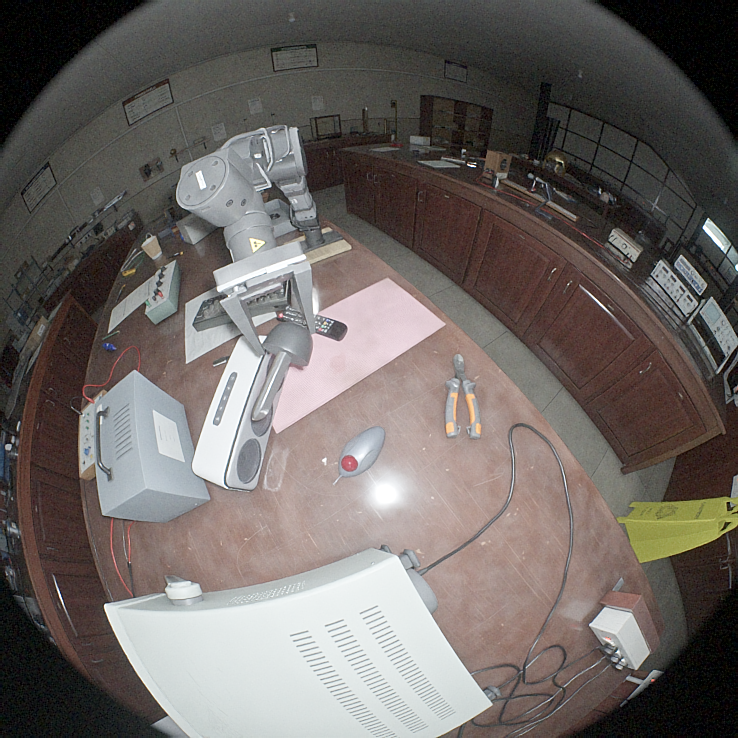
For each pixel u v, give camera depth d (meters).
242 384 0.373
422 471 0.397
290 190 0.472
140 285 0.809
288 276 0.253
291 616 0.148
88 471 0.317
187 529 0.325
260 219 0.227
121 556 0.246
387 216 2.140
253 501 0.370
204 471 0.298
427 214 1.688
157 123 1.411
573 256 0.912
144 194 2.167
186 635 0.088
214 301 0.617
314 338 0.559
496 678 0.131
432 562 0.308
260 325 0.595
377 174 1.863
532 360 1.527
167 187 2.369
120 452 0.238
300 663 0.107
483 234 1.362
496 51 1.293
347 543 0.334
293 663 0.106
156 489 0.235
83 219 1.561
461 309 1.797
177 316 0.647
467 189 1.254
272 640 0.121
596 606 0.171
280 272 0.233
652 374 0.695
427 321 0.574
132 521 0.308
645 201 2.930
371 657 0.126
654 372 0.681
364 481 0.393
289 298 0.629
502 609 0.236
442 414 0.453
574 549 0.271
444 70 2.507
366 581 0.190
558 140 4.201
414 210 1.787
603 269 0.776
